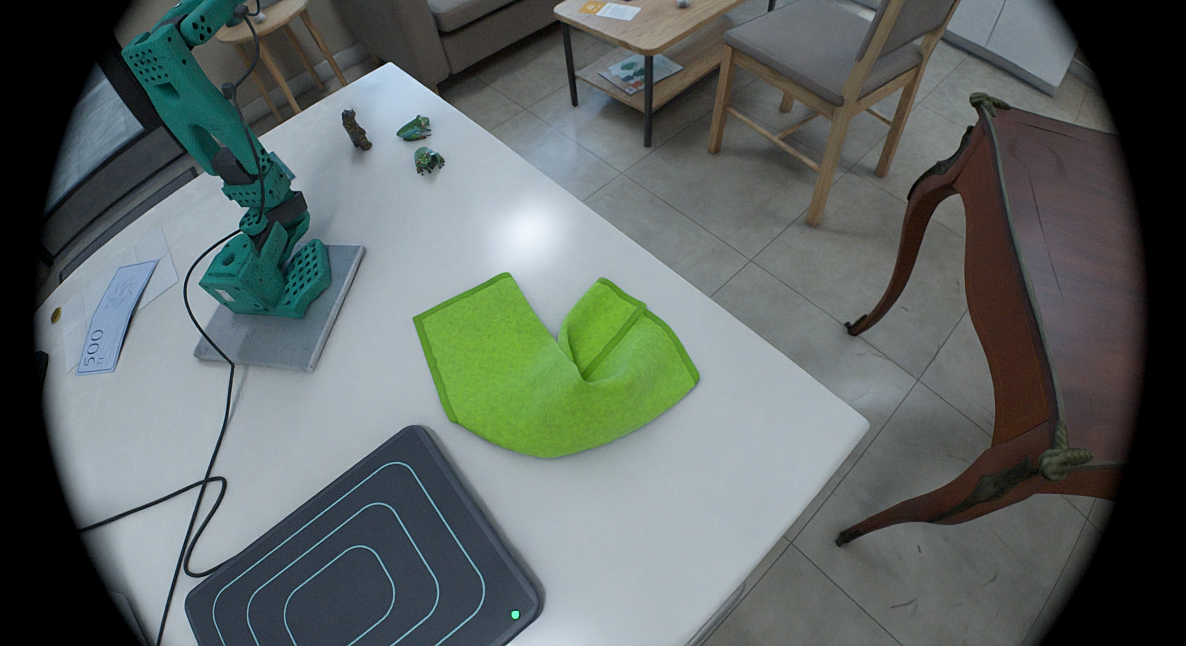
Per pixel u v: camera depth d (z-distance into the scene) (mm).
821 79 1268
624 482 358
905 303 1425
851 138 1824
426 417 399
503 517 352
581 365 409
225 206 567
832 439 361
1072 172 658
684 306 434
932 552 1064
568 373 355
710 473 356
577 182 1809
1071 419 467
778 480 349
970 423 1215
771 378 391
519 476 367
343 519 342
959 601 998
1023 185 649
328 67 2360
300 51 2120
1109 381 482
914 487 1148
